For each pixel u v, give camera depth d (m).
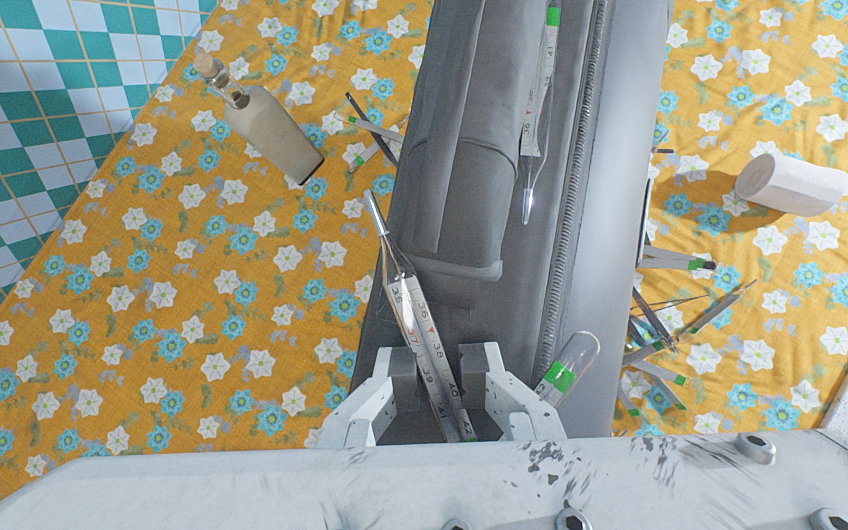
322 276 0.435
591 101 0.154
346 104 0.462
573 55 0.150
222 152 0.466
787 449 0.068
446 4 0.116
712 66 0.433
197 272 0.447
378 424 0.106
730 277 0.402
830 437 0.070
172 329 0.440
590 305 0.153
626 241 0.170
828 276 0.394
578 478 0.066
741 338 0.393
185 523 0.064
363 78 0.465
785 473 0.064
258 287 0.439
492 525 0.060
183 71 0.485
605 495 0.063
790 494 0.061
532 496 0.064
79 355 0.445
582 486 0.065
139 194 0.467
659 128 0.429
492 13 0.106
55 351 0.448
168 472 0.073
